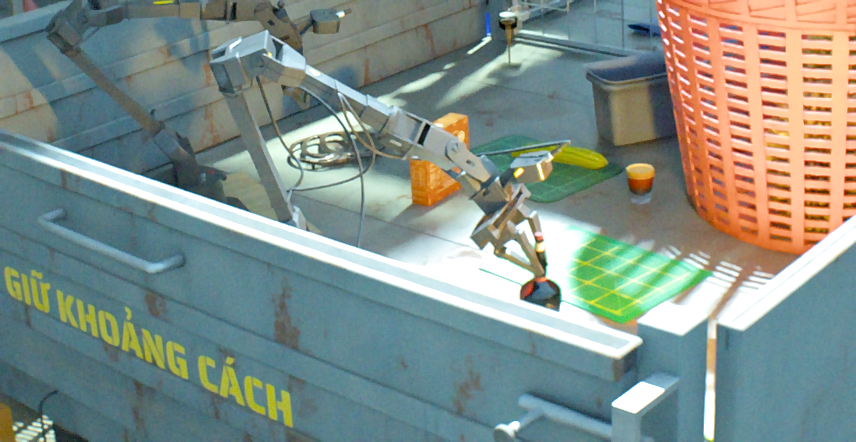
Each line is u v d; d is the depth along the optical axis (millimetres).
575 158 2757
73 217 1944
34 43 2697
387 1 3352
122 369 1941
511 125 3031
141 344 1902
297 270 1628
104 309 1945
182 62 2952
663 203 2583
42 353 2094
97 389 2010
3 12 4895
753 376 1393
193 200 1784
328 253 1608
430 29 3468
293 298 1657
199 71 2986
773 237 2404
